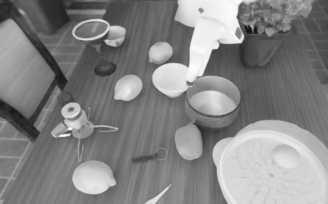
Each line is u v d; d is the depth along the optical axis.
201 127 0.643
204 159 0.603
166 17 1.062
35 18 2.266
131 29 1.012
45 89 1.054
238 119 0.679
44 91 1.047
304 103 0.706
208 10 0.507
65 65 2.062
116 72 0.837
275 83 0.765
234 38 0.560
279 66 0.817
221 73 0.807
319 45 2.076
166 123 0.682
